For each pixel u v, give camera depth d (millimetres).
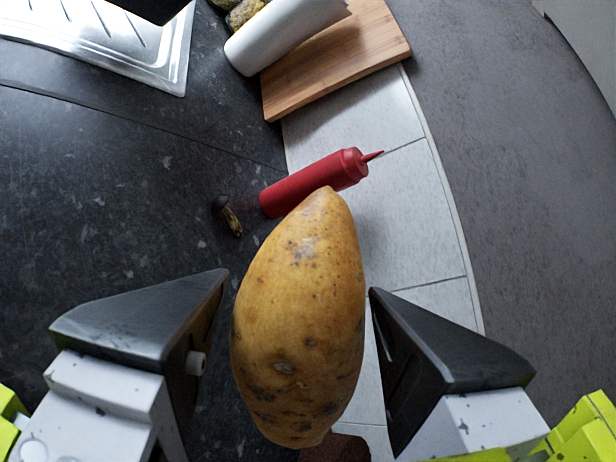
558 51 265
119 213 263
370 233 426
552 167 281
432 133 385
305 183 393
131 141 291
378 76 438
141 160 298
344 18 427
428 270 368
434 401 50
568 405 232
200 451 249
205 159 380
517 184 309
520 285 298
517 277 301
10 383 134
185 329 55
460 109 360
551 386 253
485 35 333
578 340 242
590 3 140
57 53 219
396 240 400
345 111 473
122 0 256
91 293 220
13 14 161
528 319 286
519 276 300
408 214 392
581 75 247
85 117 247
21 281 169
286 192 413
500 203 322
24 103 187
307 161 515
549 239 280
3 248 160
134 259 265
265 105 519
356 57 428
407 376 65
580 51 223
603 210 237
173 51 375
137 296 63
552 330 265
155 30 359
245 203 421
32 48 190
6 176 170
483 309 323
